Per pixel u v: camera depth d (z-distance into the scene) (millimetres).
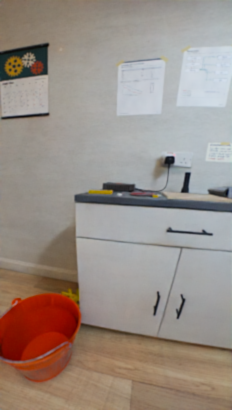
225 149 684
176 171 758
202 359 586
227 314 525
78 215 517
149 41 610
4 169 939
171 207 464
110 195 500
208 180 741
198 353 611
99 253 546
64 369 540
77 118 768
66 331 665
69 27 646
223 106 635
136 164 784
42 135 829
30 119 814
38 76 735
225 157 694
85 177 855
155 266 520
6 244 1126
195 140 699
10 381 490
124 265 542
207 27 558
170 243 485
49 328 682
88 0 599
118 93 698
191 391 480
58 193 915
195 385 497
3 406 423
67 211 939
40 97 765
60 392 469
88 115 754
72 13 625
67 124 787
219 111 644
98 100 724
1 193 997
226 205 415
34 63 718
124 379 516
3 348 482
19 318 598
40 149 856
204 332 570
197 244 469
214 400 454
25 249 1101
